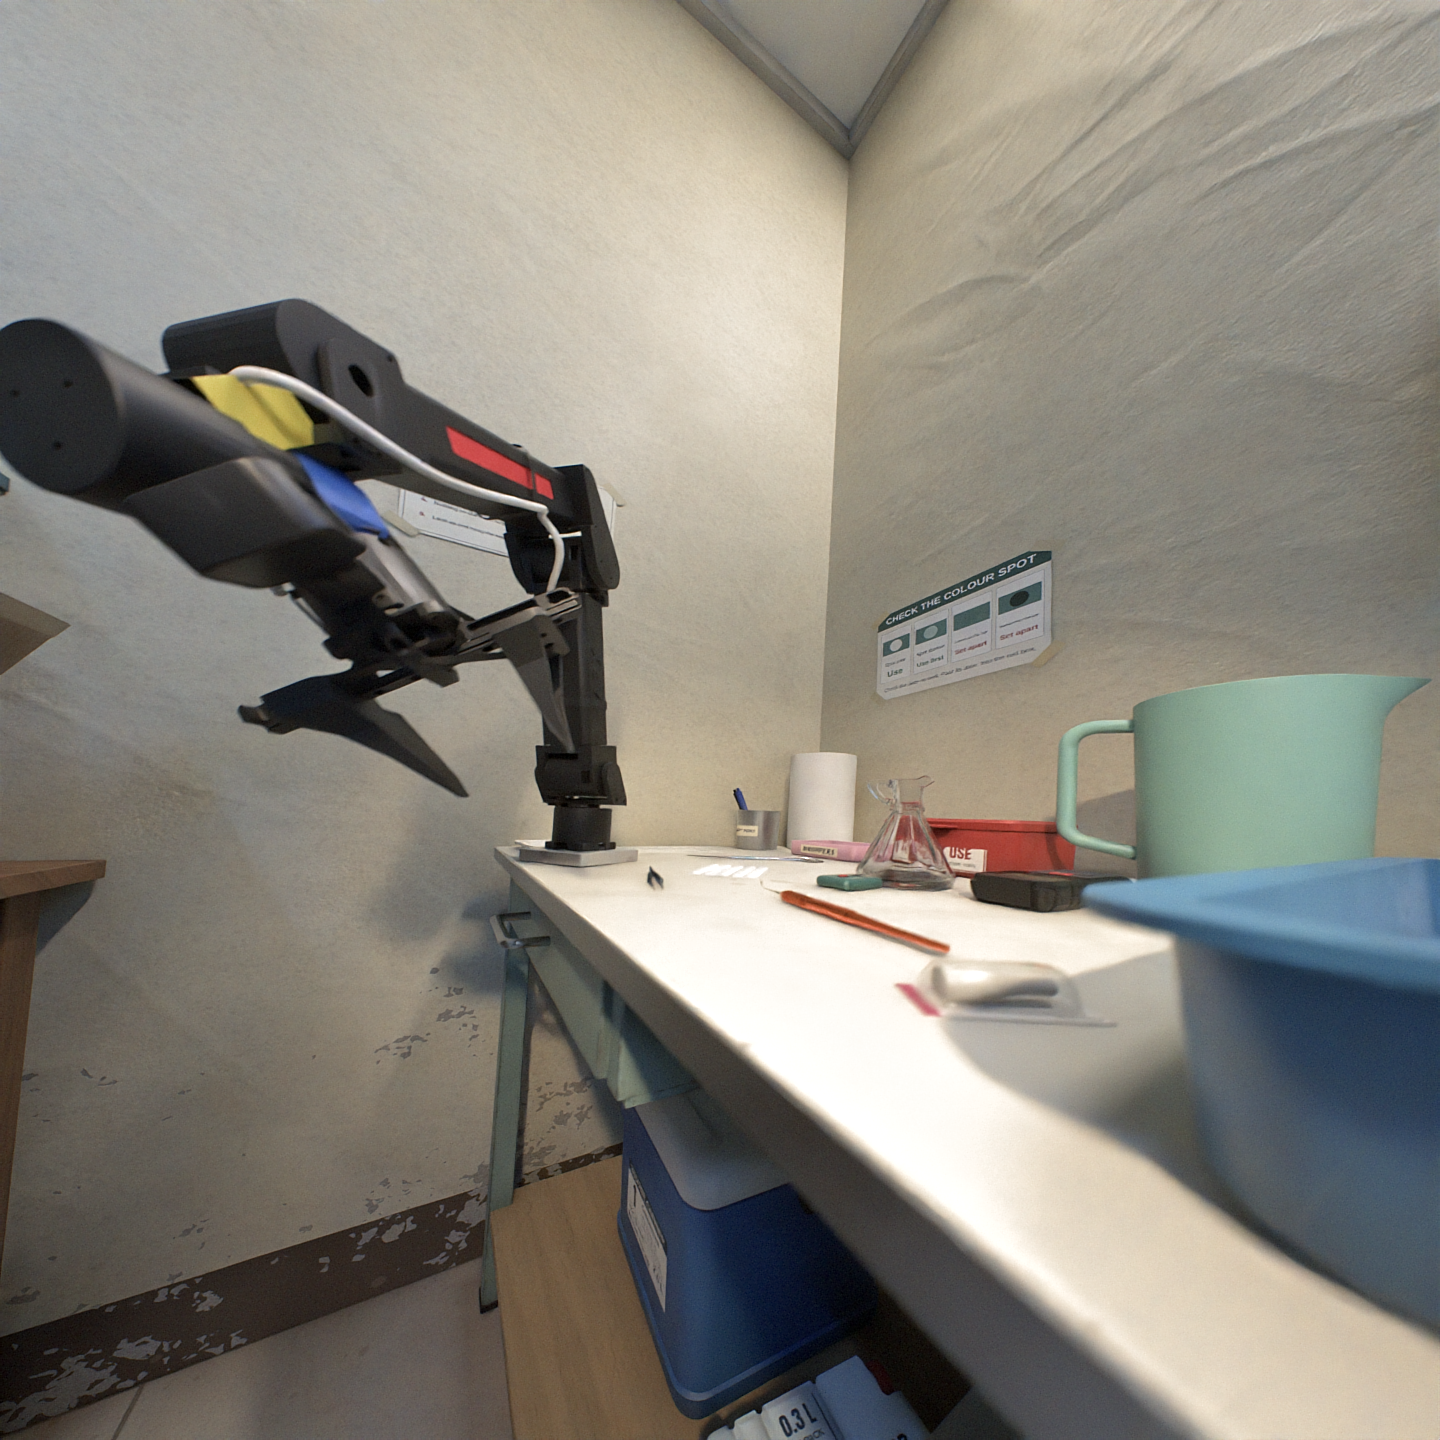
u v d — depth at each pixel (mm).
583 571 438
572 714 467
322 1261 622
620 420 819
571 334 780
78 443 153
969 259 790
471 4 711
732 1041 119
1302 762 305
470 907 706
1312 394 455
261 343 190
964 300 793
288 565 171
